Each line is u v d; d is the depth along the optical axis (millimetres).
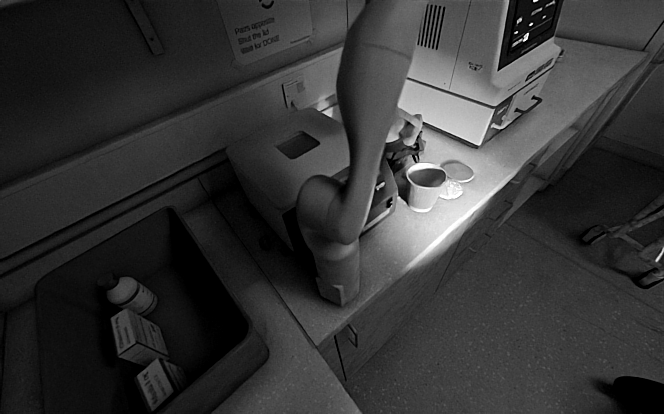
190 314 644
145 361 538
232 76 741
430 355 1312
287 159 656
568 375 1199
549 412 1126
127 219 770
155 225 659
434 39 821
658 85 1692
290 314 618
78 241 721
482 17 694
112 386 537
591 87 1073
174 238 710
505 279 1511
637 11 1180
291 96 840
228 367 446
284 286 666
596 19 1286
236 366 466
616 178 1881
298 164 639
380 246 709
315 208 399
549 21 798
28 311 704
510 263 1568
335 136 697
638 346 1238
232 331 606
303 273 683
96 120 613
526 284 1479
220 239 787
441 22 780
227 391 502
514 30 711
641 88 1755
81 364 506
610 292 1403
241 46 712
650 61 1238
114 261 637
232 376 478
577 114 972
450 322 1398
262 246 722
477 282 1518
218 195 910
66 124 585
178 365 572
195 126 718
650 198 1744
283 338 586
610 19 1252
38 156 586
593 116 1448
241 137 821
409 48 328
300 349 568
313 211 402
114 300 579
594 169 1957
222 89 744
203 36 649
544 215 1753
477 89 799
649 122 1806
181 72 662
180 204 846
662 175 1852
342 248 481
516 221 1748
